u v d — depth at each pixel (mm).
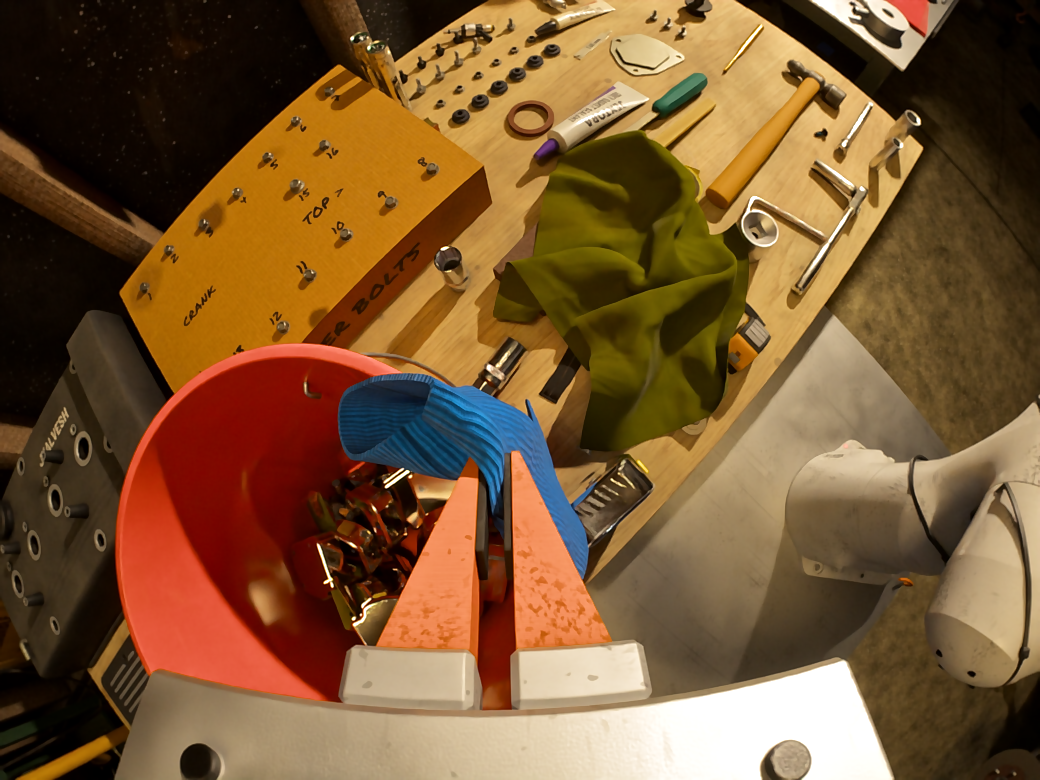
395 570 416
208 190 470
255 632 301
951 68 1455
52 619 372
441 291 515
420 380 114
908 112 465
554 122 543
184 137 495
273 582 351
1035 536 184
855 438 556
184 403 226
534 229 494
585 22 572
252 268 448
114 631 464
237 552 319
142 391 412
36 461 405
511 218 524
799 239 507
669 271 461
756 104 539
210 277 450
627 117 541
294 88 584
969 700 1051
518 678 70
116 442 381
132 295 455
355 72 568
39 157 306
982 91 1433
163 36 358
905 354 1266
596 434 465
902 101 1420
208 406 243
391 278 483
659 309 442
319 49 558
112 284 551
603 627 80
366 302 478
